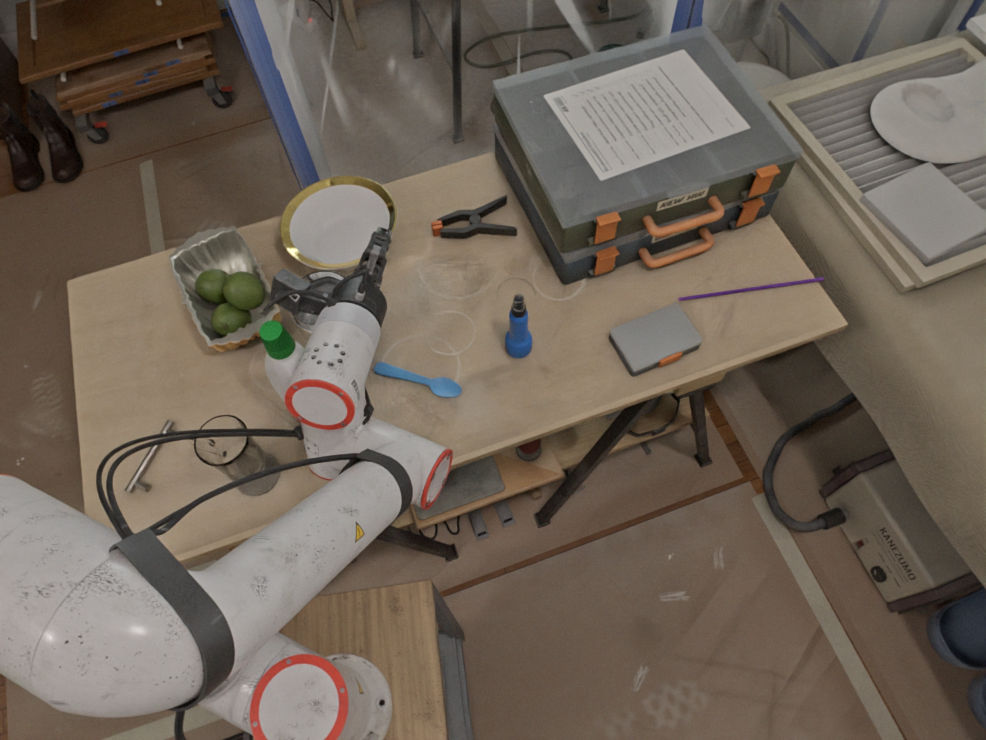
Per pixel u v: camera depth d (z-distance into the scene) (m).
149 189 2.430
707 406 1.950
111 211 2.393
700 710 1.593
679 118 1.136
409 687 0.982
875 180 1.299
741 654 1.645
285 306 0.857
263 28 1.056
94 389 1.152
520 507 1.838
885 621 1.663
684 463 1.874
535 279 1.214
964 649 1.622
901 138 1.306
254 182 2.422
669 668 1.639
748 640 1.659
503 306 1.191
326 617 1.032
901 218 1.211
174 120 2.591
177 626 0.453
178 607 0.460
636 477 1.862
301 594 0.559
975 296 1.200
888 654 1.628
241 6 1.016
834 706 1.583
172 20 2.376
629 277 1.207
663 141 1.113
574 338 1.155
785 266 1.204
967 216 1.207
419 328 1.178
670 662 1.645
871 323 1.231
